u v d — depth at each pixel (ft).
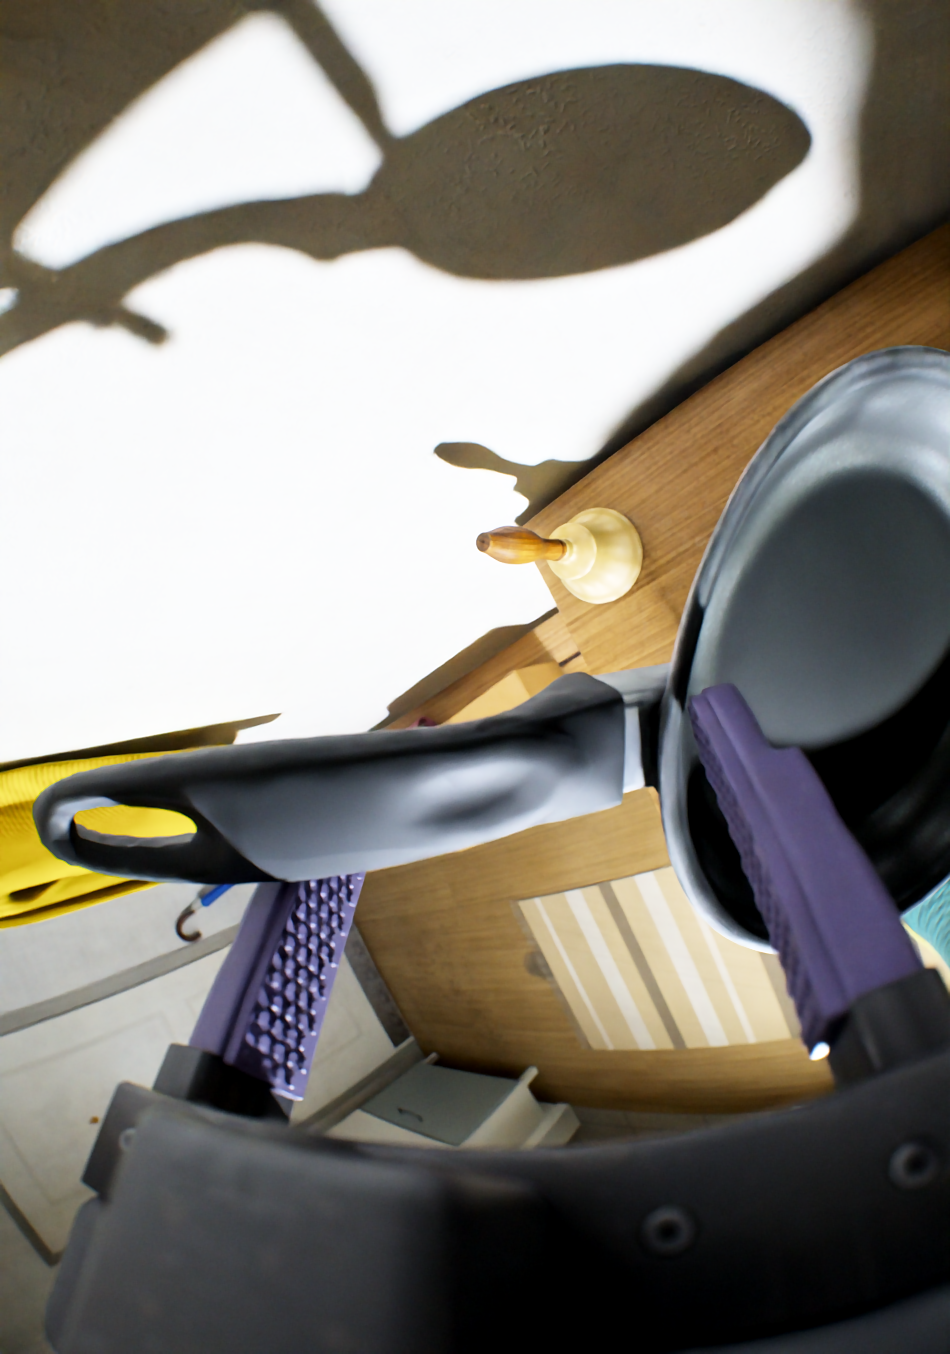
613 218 0.599
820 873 0.184
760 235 0.695
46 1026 3.529
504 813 0.336
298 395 0.720
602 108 0.401
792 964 0.172
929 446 0.408
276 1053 0.230
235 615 1.291
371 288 0.588
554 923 4.877
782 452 0.311
